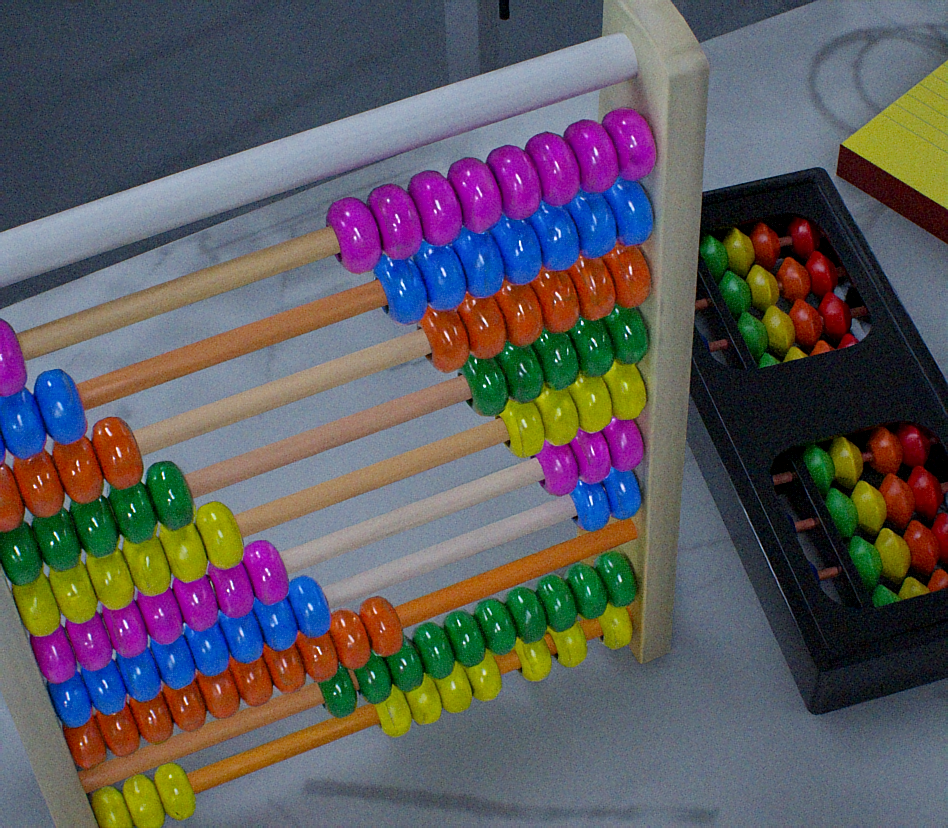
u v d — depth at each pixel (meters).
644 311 0.516
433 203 0.452
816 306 0.722
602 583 0.596
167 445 0.475
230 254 0.749
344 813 0.600
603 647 0.634
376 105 2.071
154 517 0.487
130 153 2.041
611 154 0.462
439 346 0.486
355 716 0.597
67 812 0.556
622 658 0.631
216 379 0.710
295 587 0.543
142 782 0.580
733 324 0.692
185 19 2.174
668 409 0.538
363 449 0.688
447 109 0.451
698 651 0.631
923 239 0.741
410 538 0.663
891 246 0.739
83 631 0.511
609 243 0.481
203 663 0.535
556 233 0.476
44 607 0.493
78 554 0.483
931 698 0.617
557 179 0.459
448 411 0.697
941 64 0.803
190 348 0.460
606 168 0.462
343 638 0.560
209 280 0.444
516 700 0.623
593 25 2.140
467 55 1.318
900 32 0.817
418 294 0.468
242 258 0.447
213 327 0.726
